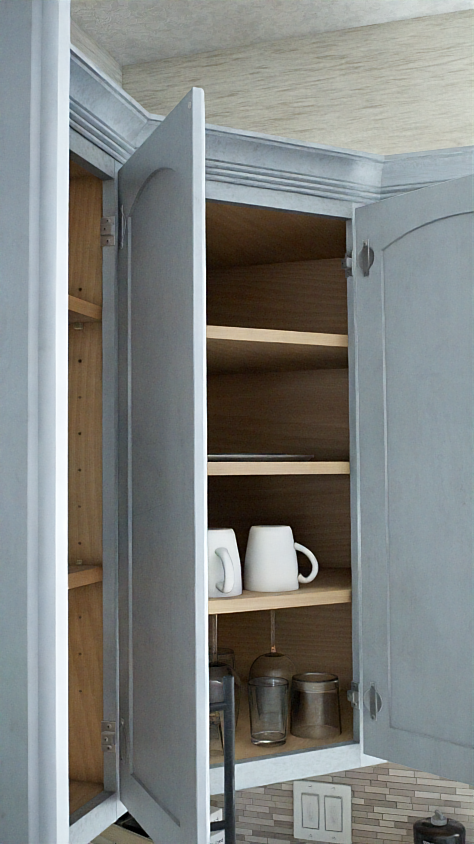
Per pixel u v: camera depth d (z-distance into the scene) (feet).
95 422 4.064
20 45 1.592
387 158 4.612
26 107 1.578
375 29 5.834
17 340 1.563
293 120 5.988
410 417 4.340
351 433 4.656
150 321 3.582
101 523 4.030
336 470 4.643
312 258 5.802
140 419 3.687
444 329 4.204
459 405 4.129
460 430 4.121
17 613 1.537
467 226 4.121
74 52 3.385
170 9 5.632
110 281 3.992
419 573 4.271
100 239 4.012
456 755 4.064
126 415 3.829
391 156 4.606
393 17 5.751
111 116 3.843
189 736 3.078
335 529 5.718
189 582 3.096
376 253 4.512
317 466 4.593
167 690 3.335
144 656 3.600
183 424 3.172
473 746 4.013
